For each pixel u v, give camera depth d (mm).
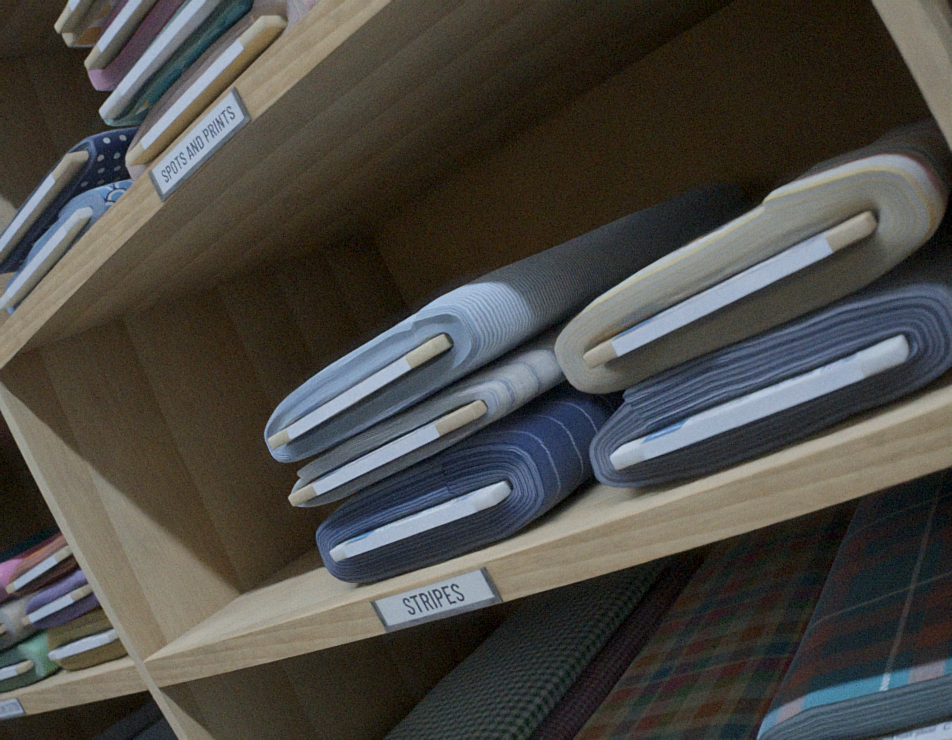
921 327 428
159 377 1000
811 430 476
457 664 1171
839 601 648
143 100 657
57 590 972
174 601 919
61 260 734
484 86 834
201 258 922
